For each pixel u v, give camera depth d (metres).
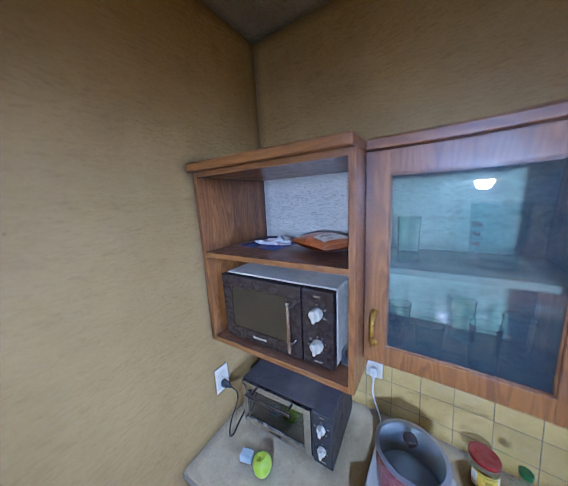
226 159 0.710
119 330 0.685
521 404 0.543
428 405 0.967
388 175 0.589
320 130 0.989
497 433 0.861
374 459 0.853
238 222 1.043
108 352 0.666
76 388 0.615
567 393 0.500
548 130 0.440
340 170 0.870
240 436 1.016
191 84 0.830
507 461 0.865
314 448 0.873
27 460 0.561
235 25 0.964
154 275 0.760
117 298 0.674
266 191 1.179
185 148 0.825
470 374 0.581
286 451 0.948
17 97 0.507
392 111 0.836
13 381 0.529
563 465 0.789
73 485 0.635
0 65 0.491
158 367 0.792
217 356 1.015
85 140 0.595
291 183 1.094
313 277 0.805
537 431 0.802
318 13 0.907
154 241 0.753
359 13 0.836
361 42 0.848
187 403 0.901
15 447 0.543
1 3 0.492
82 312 0.611
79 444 0.634
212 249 0.929
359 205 0.587
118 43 0.646
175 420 0.863
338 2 0.865
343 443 0.966
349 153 0.543
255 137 1.135
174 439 0.866
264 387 0.965
